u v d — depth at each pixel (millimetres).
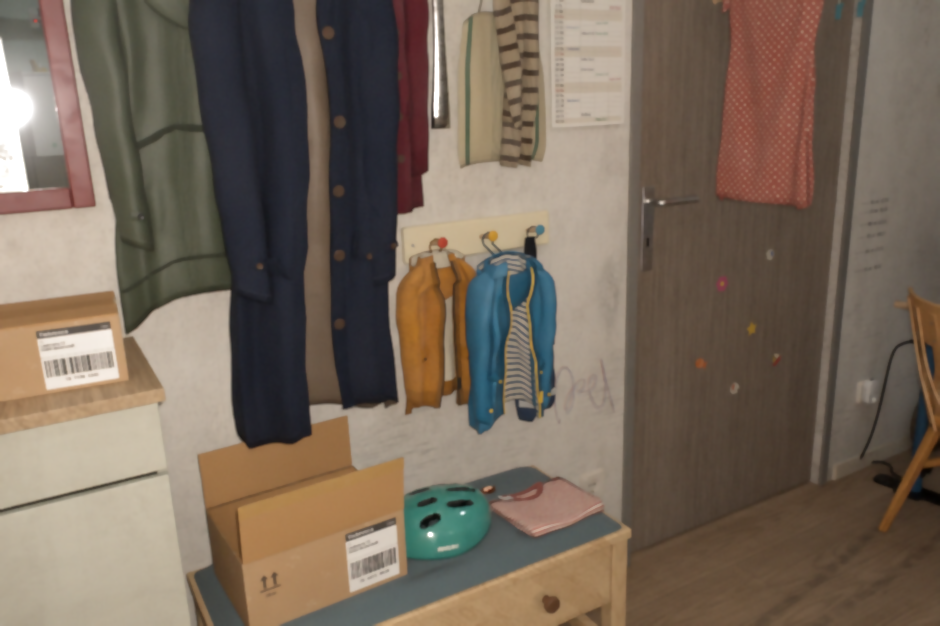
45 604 1120
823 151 2324
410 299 1604
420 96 1471
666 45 1929
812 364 2525
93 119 1243
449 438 1811
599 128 1841
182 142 1287
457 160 1665
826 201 2382
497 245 1743
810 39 1650
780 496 2575
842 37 2258
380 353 1463
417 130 1485
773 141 1759
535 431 1941
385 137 1339
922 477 2564
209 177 1308
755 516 2459
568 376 1958
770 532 2367
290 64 1220
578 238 1879
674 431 2252
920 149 2525
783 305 2384
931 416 2114
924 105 2484
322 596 1349
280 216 1275
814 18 1634
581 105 1788
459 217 1697
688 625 1965
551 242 1840
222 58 1174
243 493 1464
